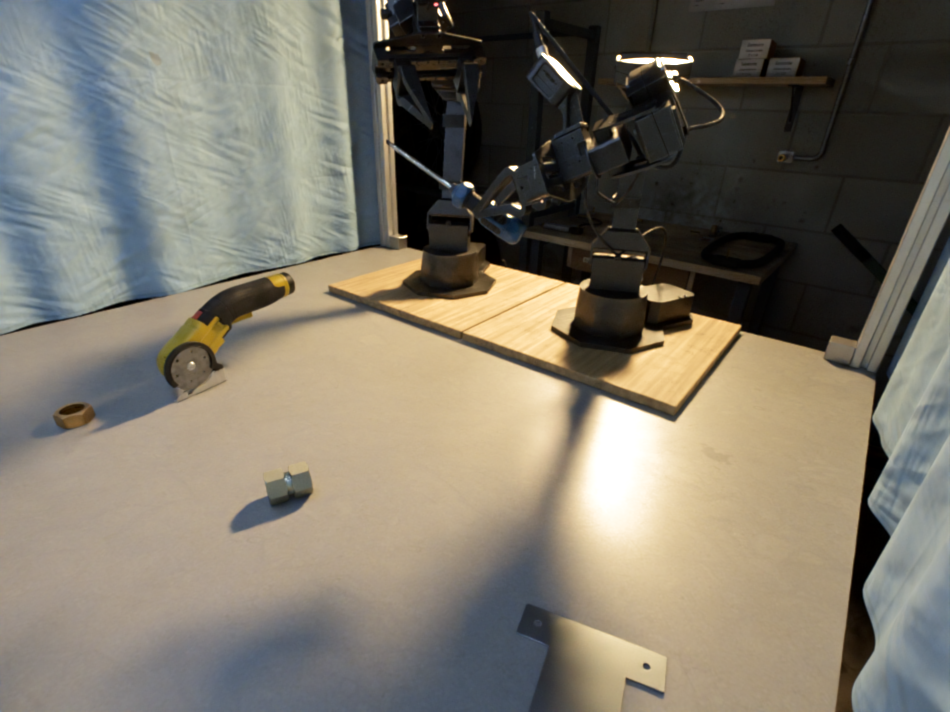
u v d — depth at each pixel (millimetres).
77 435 633
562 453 628
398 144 2235
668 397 726
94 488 548
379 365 825
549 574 464
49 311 944
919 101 1572
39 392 721
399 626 414
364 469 590
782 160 1776
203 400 714
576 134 512
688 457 628
